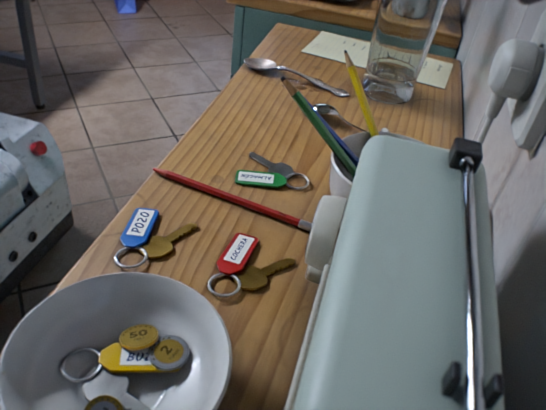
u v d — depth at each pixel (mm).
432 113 639
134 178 1861
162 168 493
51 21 2922
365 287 214
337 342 192
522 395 261
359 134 442
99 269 385
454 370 174
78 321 327
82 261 390
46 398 288
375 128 440
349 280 218
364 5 918
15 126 1369
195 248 413
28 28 1942
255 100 621
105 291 335
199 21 3143
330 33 818
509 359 293
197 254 407
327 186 497
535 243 302
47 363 304
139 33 2905
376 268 224
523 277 306
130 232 413
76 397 299
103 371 307
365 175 283
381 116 620
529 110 336
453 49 865
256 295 380
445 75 733
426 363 188
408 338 196
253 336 352
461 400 177
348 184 385
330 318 203
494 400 172
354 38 814
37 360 302
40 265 1494
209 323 320
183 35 2947
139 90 2383
